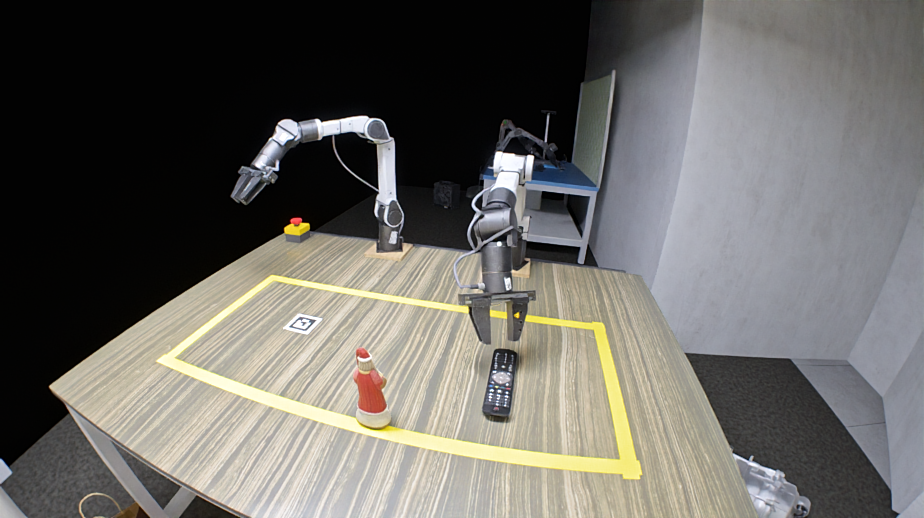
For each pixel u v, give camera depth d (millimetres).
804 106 1345
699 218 1687
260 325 780
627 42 2555
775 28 1232
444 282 1052
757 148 1489
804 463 1159
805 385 1655
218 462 439
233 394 574
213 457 445
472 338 810
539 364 737
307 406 579
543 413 609
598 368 729
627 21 2533
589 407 624
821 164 1433
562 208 4014
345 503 423
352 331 799
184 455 433
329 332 787
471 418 593
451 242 3475
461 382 675
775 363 1876
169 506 742
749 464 959
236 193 813
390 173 1100
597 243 3289
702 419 582
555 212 3831
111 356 586
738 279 1773
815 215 1544
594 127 3137
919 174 1267
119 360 582
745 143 1493
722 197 1622
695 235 1725
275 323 795
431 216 4205
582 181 3063
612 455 521
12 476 700
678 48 1601
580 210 4321
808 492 1017
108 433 420
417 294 977
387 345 764
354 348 744
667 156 1787
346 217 4009
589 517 421
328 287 975
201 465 426
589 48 4279
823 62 1227
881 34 1053
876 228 1471
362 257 1176
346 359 708
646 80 2131
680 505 423
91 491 824
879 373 1509
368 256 1179
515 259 1131
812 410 1459
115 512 797
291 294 923
